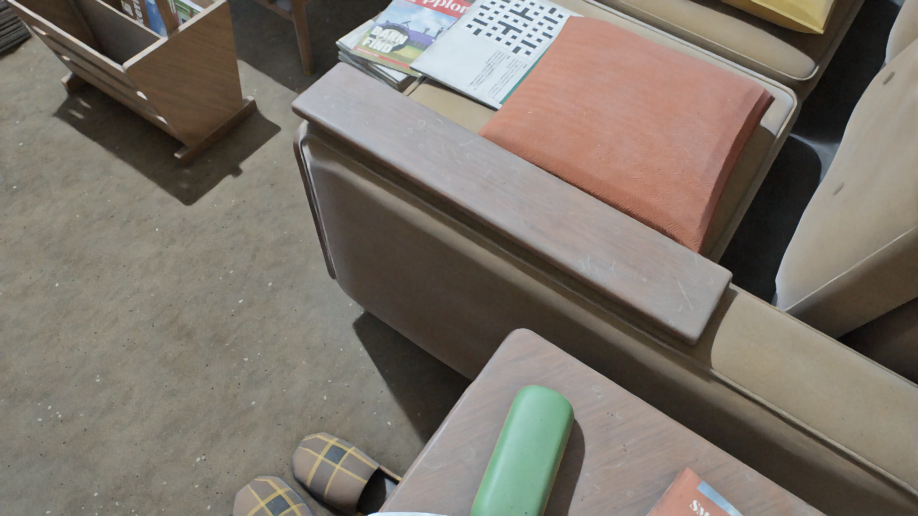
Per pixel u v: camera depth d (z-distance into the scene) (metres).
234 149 1.508
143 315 1.270
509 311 0.802
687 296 0.683
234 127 1.545
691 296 0.683
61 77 1.607
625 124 0.895
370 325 1.281
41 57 1.642
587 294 0.717
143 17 1.526
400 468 1.135
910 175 0.610
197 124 1.445
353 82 0.831
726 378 0.670
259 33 1.729
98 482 1.099
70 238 1.357
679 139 0.886
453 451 0.631
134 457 1.124
